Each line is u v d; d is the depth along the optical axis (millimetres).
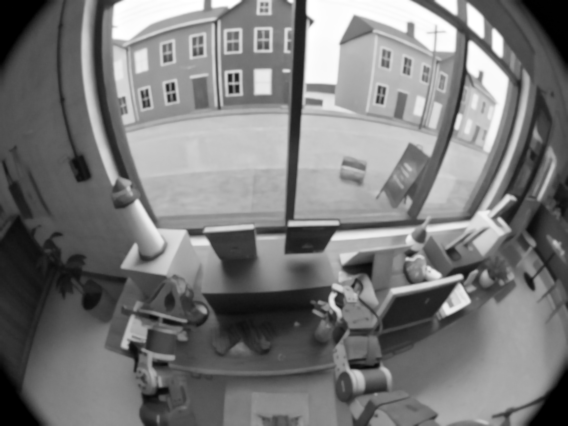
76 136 508
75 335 749
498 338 757
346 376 222
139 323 578
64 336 678
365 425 131
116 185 463
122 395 569
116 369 707
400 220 1198
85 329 839
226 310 732
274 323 719
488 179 1044
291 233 592
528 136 597
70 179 633
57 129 436
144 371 181
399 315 607
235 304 697
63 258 1062
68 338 689
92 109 482
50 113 361
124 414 457
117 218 858
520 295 989
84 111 454
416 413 101
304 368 568
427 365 839
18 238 569
